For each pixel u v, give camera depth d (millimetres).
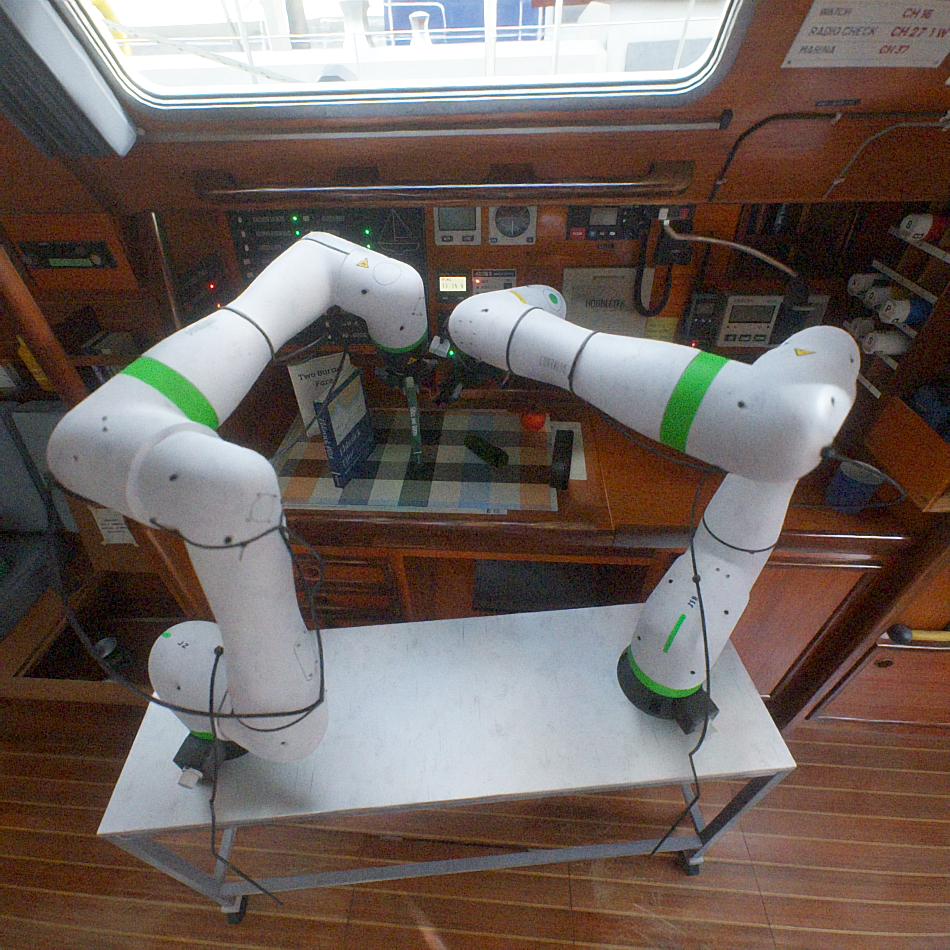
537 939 1200
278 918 1242
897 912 1214
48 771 1514
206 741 840
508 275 1202
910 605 1130
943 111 705
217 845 1360
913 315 897
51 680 1397
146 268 1054
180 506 492
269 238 1200
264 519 524
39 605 1590
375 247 1193
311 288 756
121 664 1694
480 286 1221
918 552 1008
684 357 599
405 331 827
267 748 692
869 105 703
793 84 682
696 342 1212
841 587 1119
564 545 1115
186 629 799
